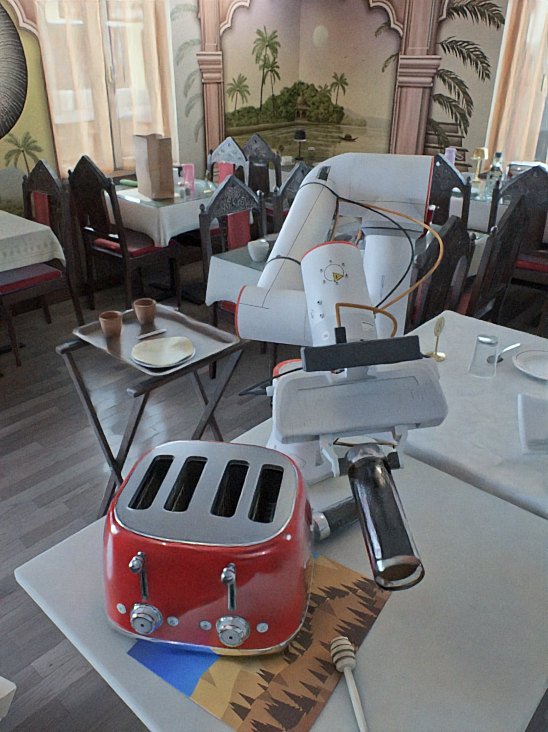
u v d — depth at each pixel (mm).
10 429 2719
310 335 824
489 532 1096
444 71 4290
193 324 1954
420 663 859
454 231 2154
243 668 848
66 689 1605
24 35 3403
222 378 1996
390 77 4584
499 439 1362
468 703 806
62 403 2924
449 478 1236
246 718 784
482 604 952
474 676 841
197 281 4515
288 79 5065
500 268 2632
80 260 4136
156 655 866
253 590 804
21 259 2923
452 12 4116
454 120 4361
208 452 974
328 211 1027
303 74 5108
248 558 789
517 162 3718
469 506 1159
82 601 954
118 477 1892
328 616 927
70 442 2630
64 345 1846
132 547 810
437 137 4492
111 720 1531
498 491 1225
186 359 1709
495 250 2536
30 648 1716
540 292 4333
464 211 3493
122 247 3531
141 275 4213
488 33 4006
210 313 2952
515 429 1399
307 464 1194
